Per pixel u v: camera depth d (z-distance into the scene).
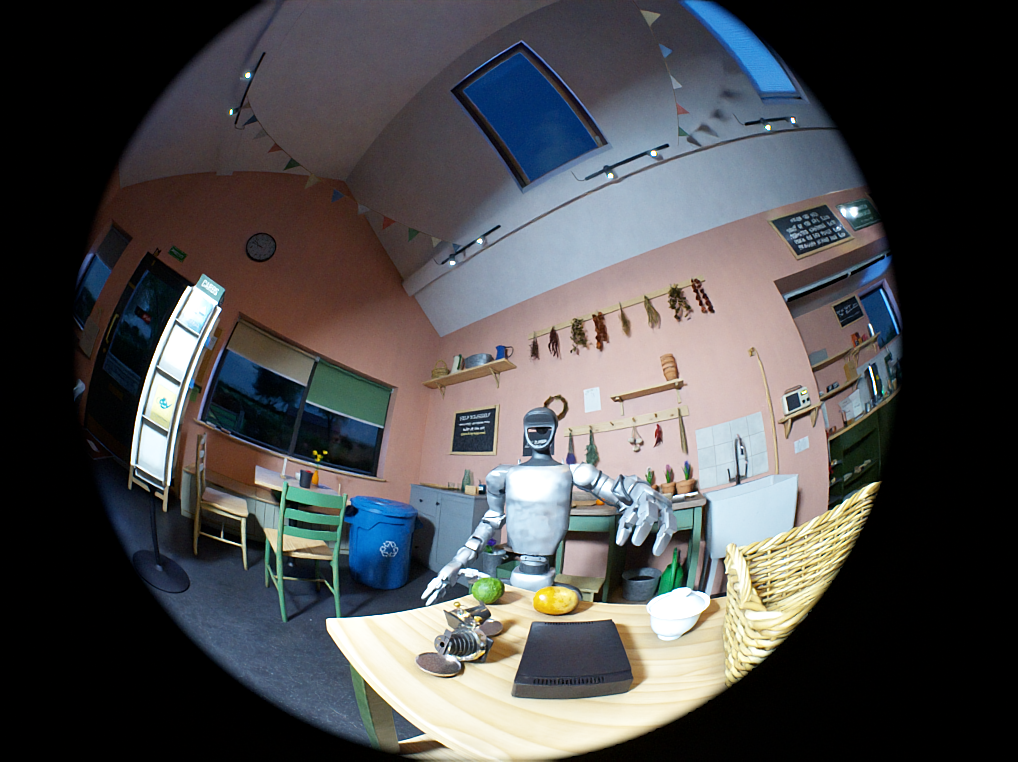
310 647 0.341
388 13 0.714
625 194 2.040
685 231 1.928
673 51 0.723
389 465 2.864
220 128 0.906
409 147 2.605
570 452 1.965
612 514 1.130
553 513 0.612
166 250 0.998
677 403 1.573
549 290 2.996
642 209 2.042
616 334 2.184
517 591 0.385
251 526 1.128
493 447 2.547
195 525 0.513
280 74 0.849
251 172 1.897
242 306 1.877
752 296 1.321
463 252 3.099
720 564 0.757
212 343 1.528
